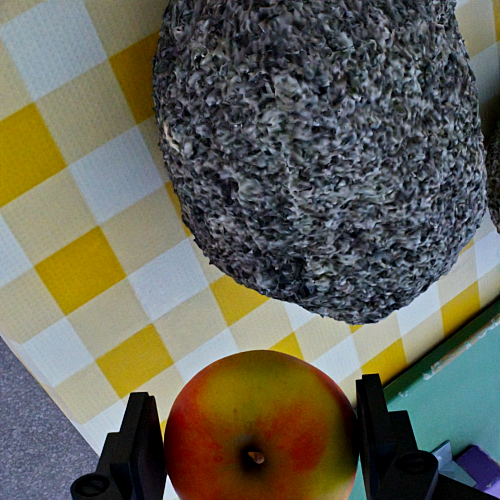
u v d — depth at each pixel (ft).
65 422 4.350
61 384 0.930
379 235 0.687
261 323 1.064
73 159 0.794
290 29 0.586
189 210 0.738
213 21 0.625
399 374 1.309
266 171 0.642
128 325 0.941
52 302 0.866
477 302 1.330
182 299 0.967
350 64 0.610
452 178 0.684
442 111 0.673
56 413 4.282
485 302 1.345
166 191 0.875
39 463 4.398
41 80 0.734
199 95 0.639
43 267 0.837
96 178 0.819
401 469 0.660
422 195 0.667
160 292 0.943
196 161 0.674
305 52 0.588
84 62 0.748
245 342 1.066
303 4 0.596
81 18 0.724
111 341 0.939
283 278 0.724
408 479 0.636
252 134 0.622
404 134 0.643
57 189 0.801
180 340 0.999
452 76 0.677
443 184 0.680
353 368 1.229
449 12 0.681
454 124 0.679
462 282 1.275
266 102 0.604
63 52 0.732
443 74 0.669
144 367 0.989
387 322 1.217
